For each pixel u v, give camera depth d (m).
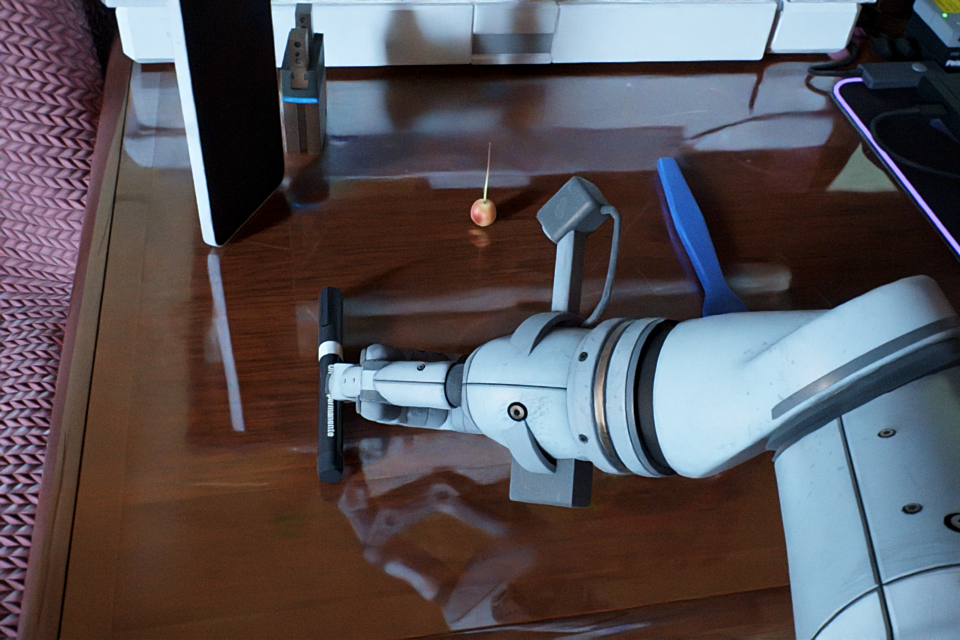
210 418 0.481
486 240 0.592
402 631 0.410
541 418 0.375
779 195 0.646
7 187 0.708
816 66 0.760
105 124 0.652
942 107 0.712
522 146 0.664
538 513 0.456
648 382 0.351
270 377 0.503
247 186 0.574
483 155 0.653
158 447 0.467
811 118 0.716
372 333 0.530
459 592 0.425
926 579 0.189
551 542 0.446
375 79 0.709
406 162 0.641
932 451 0.232
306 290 0.550
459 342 0.530
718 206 0.633
